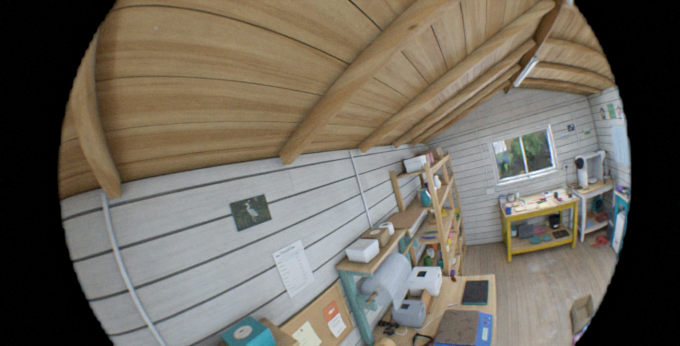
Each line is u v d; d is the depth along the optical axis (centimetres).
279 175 76.4
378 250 88.9
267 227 66.7
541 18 54.4
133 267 27.9
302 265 73.9
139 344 18.0
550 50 83.9
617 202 62.7
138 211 33.5
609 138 87.9
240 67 31.5
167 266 36.4
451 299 101.9
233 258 53.6
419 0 33.1
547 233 180.9
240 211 59.7
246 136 53.5
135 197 33.4
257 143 60.5
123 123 21.2
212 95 33.1
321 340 67.7
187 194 46.8
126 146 25.4
